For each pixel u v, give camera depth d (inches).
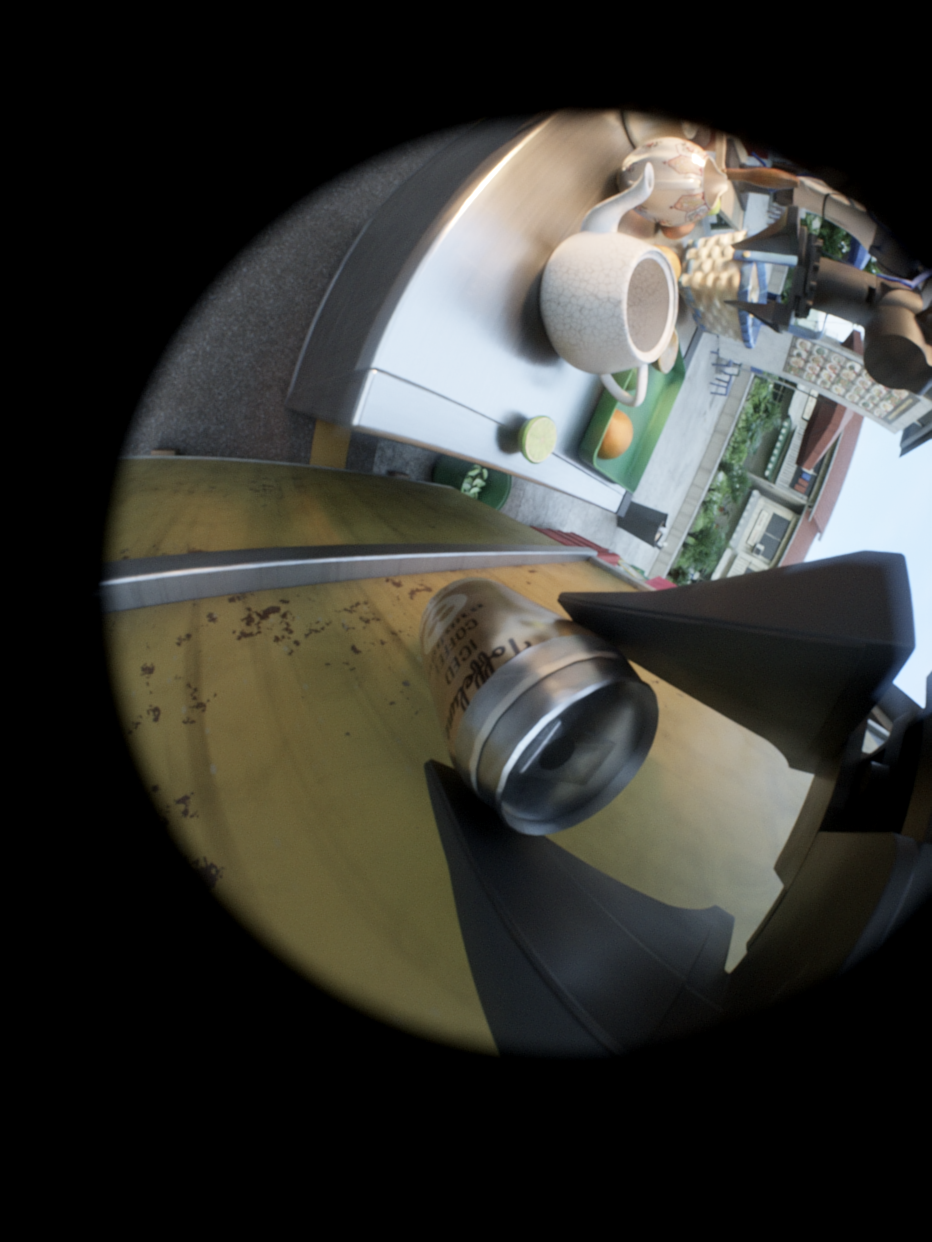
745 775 6.50
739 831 4.54
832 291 3.91
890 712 18.28
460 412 6.61
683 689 2.89
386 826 2.70
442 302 4.20
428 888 2.18
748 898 2.88
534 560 17.13
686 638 2.05
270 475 11.59
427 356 4.88
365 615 6.60
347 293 6.56
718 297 8.97
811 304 4.56
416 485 25.73
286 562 5.44
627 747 2.49
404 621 7.25
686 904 2.82
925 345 2.42
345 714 3.95
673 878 3.32
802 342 32.86
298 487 12.02
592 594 2.69
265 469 12.06
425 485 27.57
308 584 6.29
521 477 10.31
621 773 2.59
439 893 2.18
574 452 12.12
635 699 2.36
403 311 3.72
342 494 14.22
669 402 15.93
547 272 4.75
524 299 5.64
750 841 4.28
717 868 3.58
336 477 17.14
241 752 2.07
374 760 3.54
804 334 10.57
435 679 2.64
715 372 136.12
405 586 8.87
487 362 6.25
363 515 12.67
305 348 12.75
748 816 5.02
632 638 2.60
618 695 2.20
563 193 3.44
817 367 36.38
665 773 5.90
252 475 10.27
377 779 3.28
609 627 2.71
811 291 4.30
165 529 3.30
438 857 2.66
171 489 4.50
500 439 8.35
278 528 7.56
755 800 5.59
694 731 7.91
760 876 3.36
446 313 4.47
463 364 5.76
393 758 3.77
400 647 6.29
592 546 71.15
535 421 8.11
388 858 2.29
